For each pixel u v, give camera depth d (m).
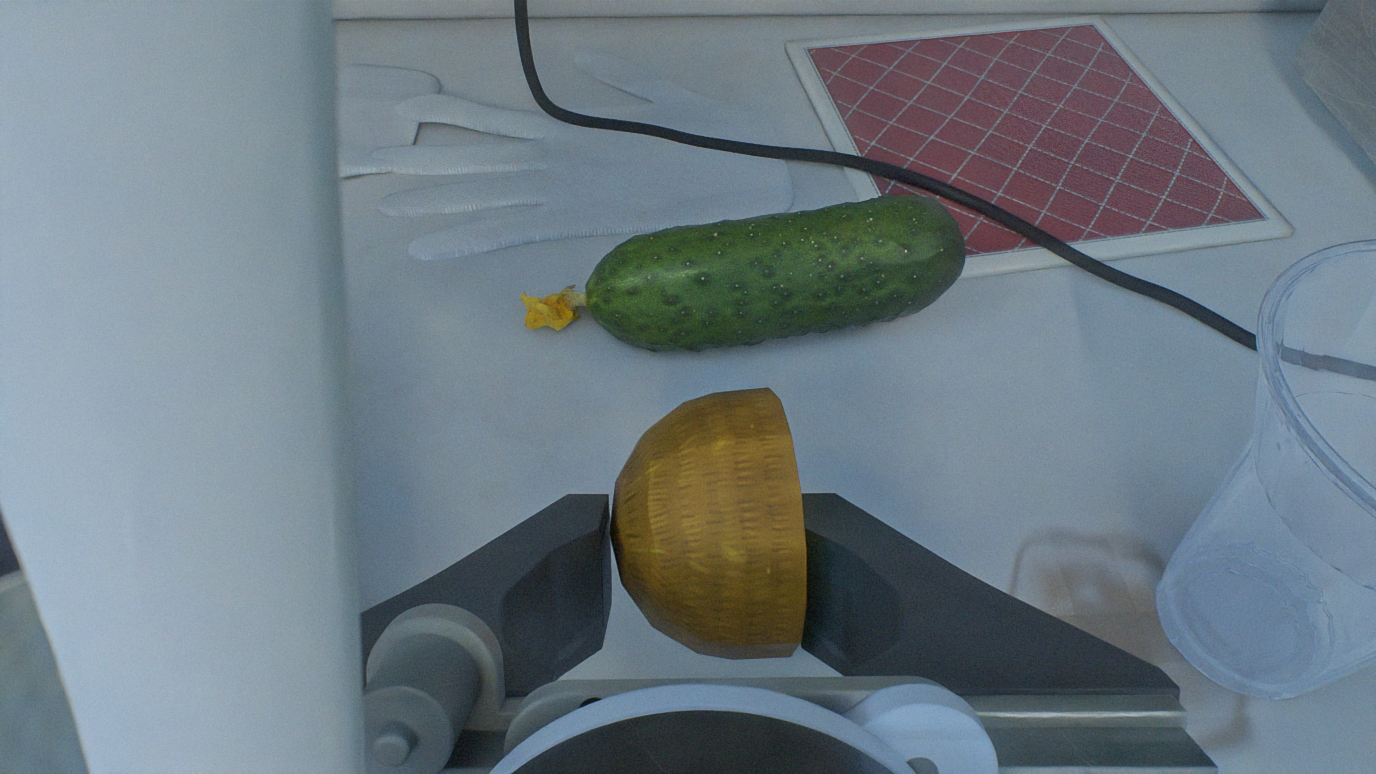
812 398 0.333
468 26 0.485
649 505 0.169
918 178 0.393
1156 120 0.438
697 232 0.320
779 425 0.171
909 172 0.395
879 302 0.325
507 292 0.362
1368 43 0.409
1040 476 0.314
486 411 0.325
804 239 0.317
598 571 0.174
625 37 0.482
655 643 0.273
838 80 0.452
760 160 0.413
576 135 0.421
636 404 0.329
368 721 0.099
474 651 0.110
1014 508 0.306
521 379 0.335
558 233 0.380
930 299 0.335
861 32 0.492
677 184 0.401
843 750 0.084
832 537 0.167
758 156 0.414
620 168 0.407
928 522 0.301
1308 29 0.506
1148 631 0.278
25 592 0.201
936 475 0.313
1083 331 0.357
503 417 0.324
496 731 0.112
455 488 0.305
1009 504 0.306
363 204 0.393
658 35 0.484
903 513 0.303
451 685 0.103
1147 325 0.360
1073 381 0.341
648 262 0.315
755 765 0.077
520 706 0.097
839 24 0.496
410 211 0.387
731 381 0.337
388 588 0.281
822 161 0.407
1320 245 0.393
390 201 0.389
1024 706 0.114
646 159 0.411
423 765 0.100
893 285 0.324
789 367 0.342
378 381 0.332
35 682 0.224
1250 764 0.255
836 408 0.330
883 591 0.150
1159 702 0.114
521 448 0.315
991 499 0.308
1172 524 0.303
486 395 0.330
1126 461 0.319
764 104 0.447
